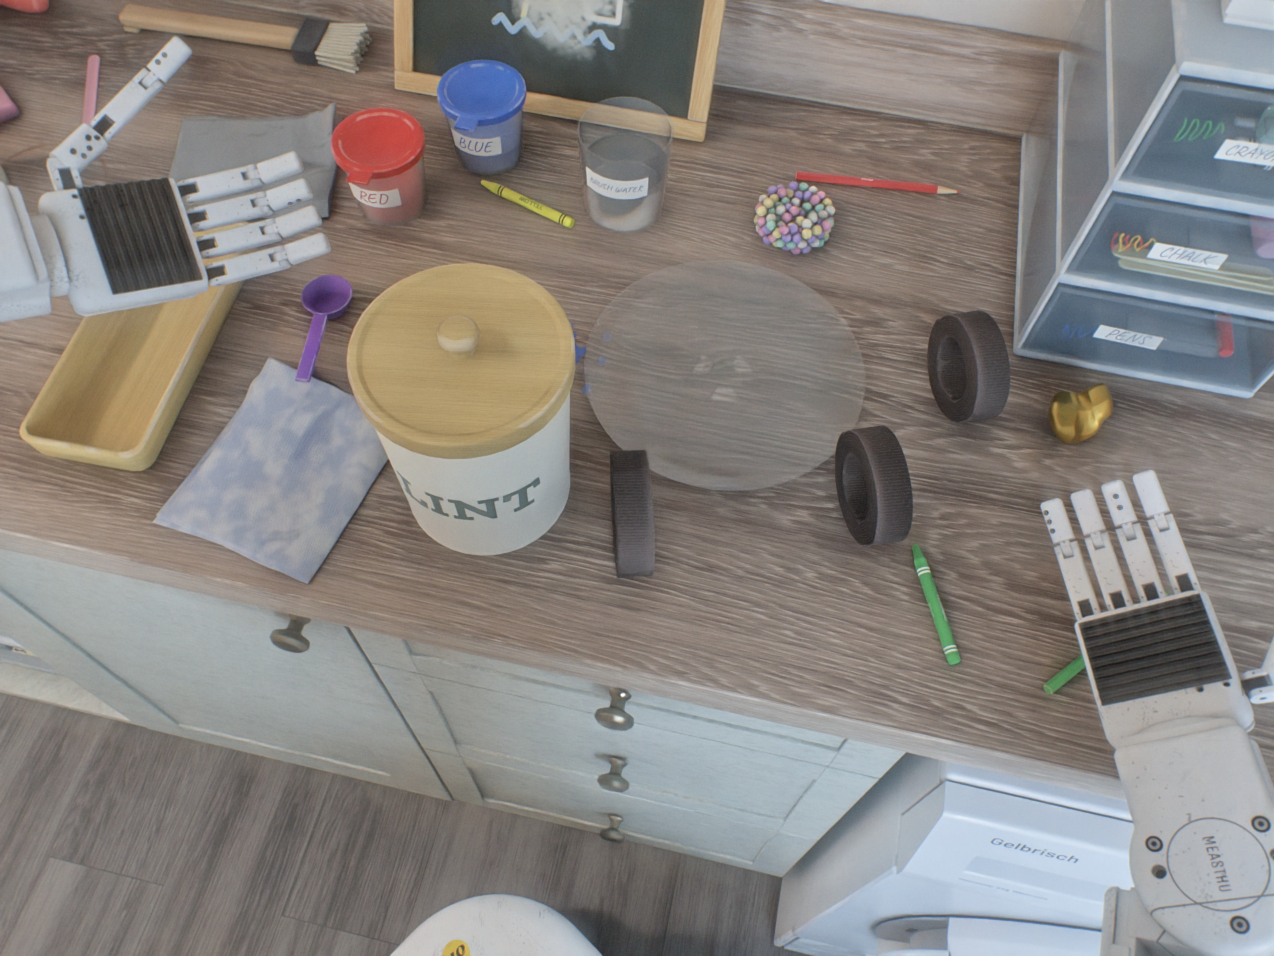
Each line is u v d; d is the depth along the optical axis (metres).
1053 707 0.677
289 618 0.804
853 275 0.863
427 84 0.951
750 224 0.890
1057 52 0.878
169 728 1.370
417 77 0.949
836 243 0.881
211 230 0.850
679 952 1.422
